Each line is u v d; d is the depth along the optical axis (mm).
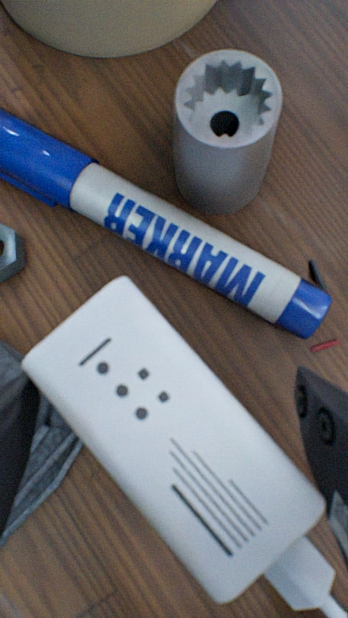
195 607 156
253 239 171
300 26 182
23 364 110
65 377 107
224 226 172
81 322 109
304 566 116
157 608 156
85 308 109
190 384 106
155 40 179
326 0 183
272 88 129
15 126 161
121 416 106
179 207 174
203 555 101
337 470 101
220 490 102
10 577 160
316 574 116
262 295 152
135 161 177
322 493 109
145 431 105
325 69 179
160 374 106
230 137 141
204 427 104
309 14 182
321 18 182
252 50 181
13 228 176
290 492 102
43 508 162
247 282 152
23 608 158
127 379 107
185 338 168
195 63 131
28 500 159
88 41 175
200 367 108
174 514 102
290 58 180
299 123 176
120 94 181
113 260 173
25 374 120
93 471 163
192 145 133
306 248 170
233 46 182
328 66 179
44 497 160
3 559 161
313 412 111
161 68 182
